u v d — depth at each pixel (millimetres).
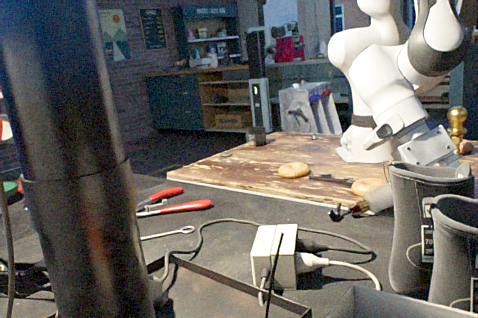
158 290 641
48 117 408
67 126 414
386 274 698
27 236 1046
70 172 424
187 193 1225
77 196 428
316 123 3271
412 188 569
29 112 407
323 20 6964
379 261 740
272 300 625
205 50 7476
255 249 694
